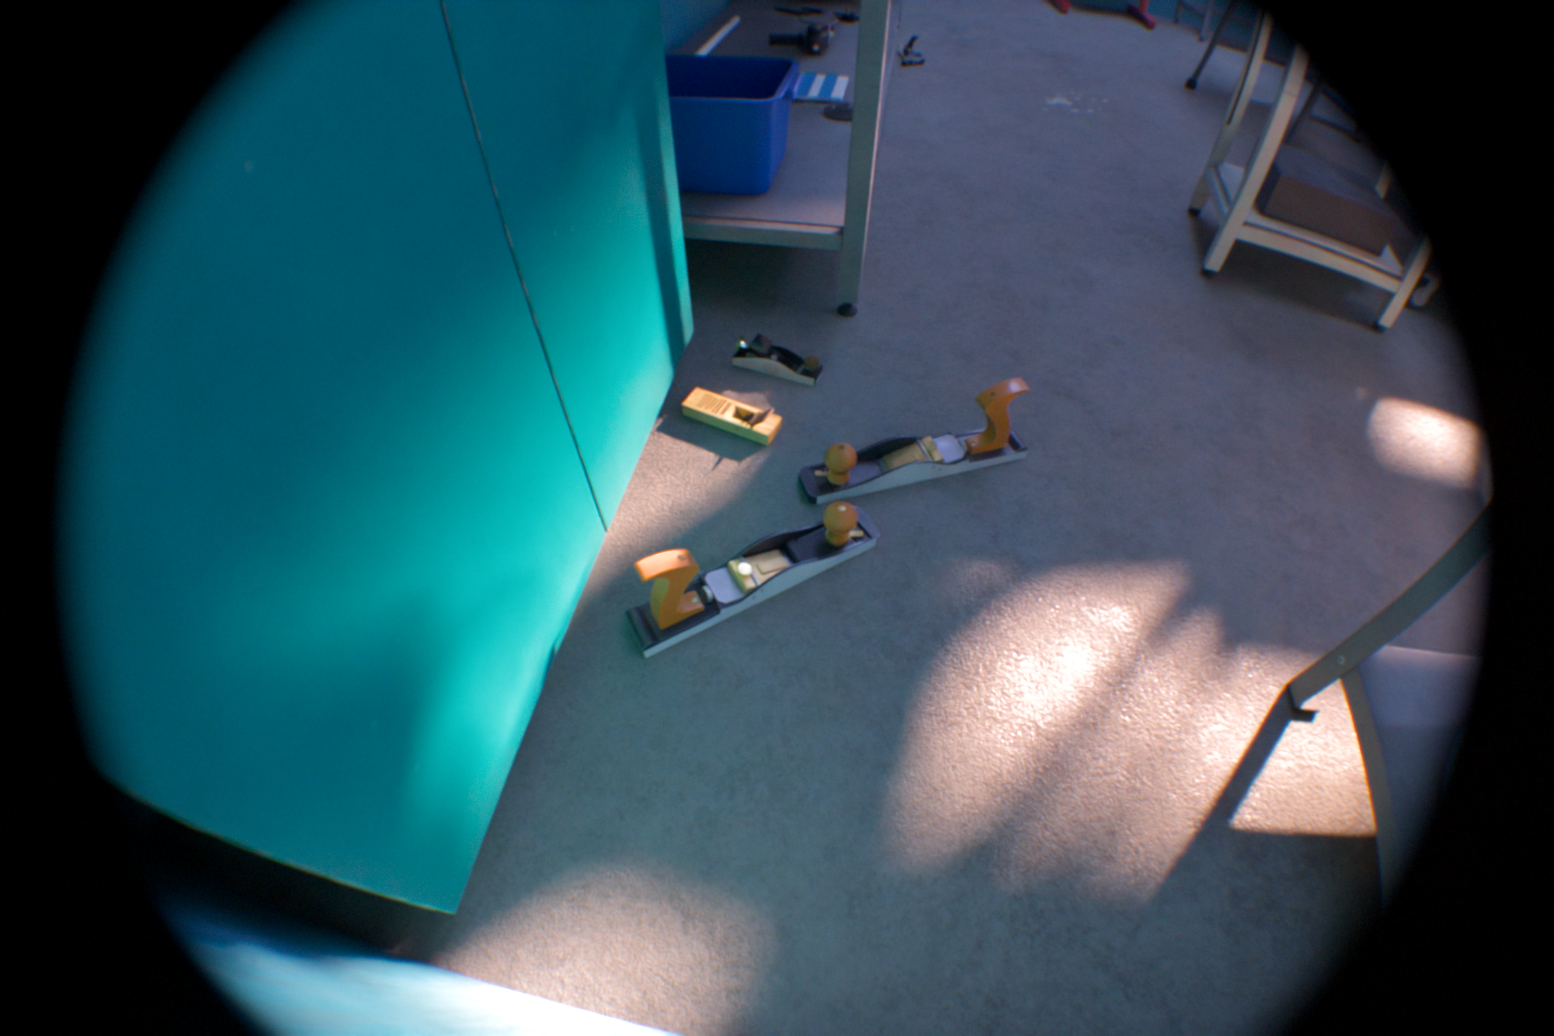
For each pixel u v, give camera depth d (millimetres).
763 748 695
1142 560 848
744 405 1008
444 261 413
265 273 276
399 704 432
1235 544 864
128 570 227
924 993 548
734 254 1344
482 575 524
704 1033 529
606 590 822
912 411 1033
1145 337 1170
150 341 223
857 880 612
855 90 882
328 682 360
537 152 501
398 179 353
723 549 862
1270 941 553
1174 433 1005
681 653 766
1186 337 1175
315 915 576
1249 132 2023
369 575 387
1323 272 1379
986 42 2572
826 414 1029
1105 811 647
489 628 546
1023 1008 537
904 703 726
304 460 323
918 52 2411
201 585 267
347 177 314
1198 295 1274
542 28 466
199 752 270
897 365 1107
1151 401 1054
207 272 244
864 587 823
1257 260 1390
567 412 640
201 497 262
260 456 293
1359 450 989
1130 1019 524
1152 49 2745
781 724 711
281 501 311
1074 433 1002
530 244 519
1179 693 727
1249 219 1206
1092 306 1232
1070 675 745
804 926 586
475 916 586
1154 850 619
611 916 590
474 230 439
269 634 312
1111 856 618
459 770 521
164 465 240
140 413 224
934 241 1383
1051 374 1094
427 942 568
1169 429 1011
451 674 495
